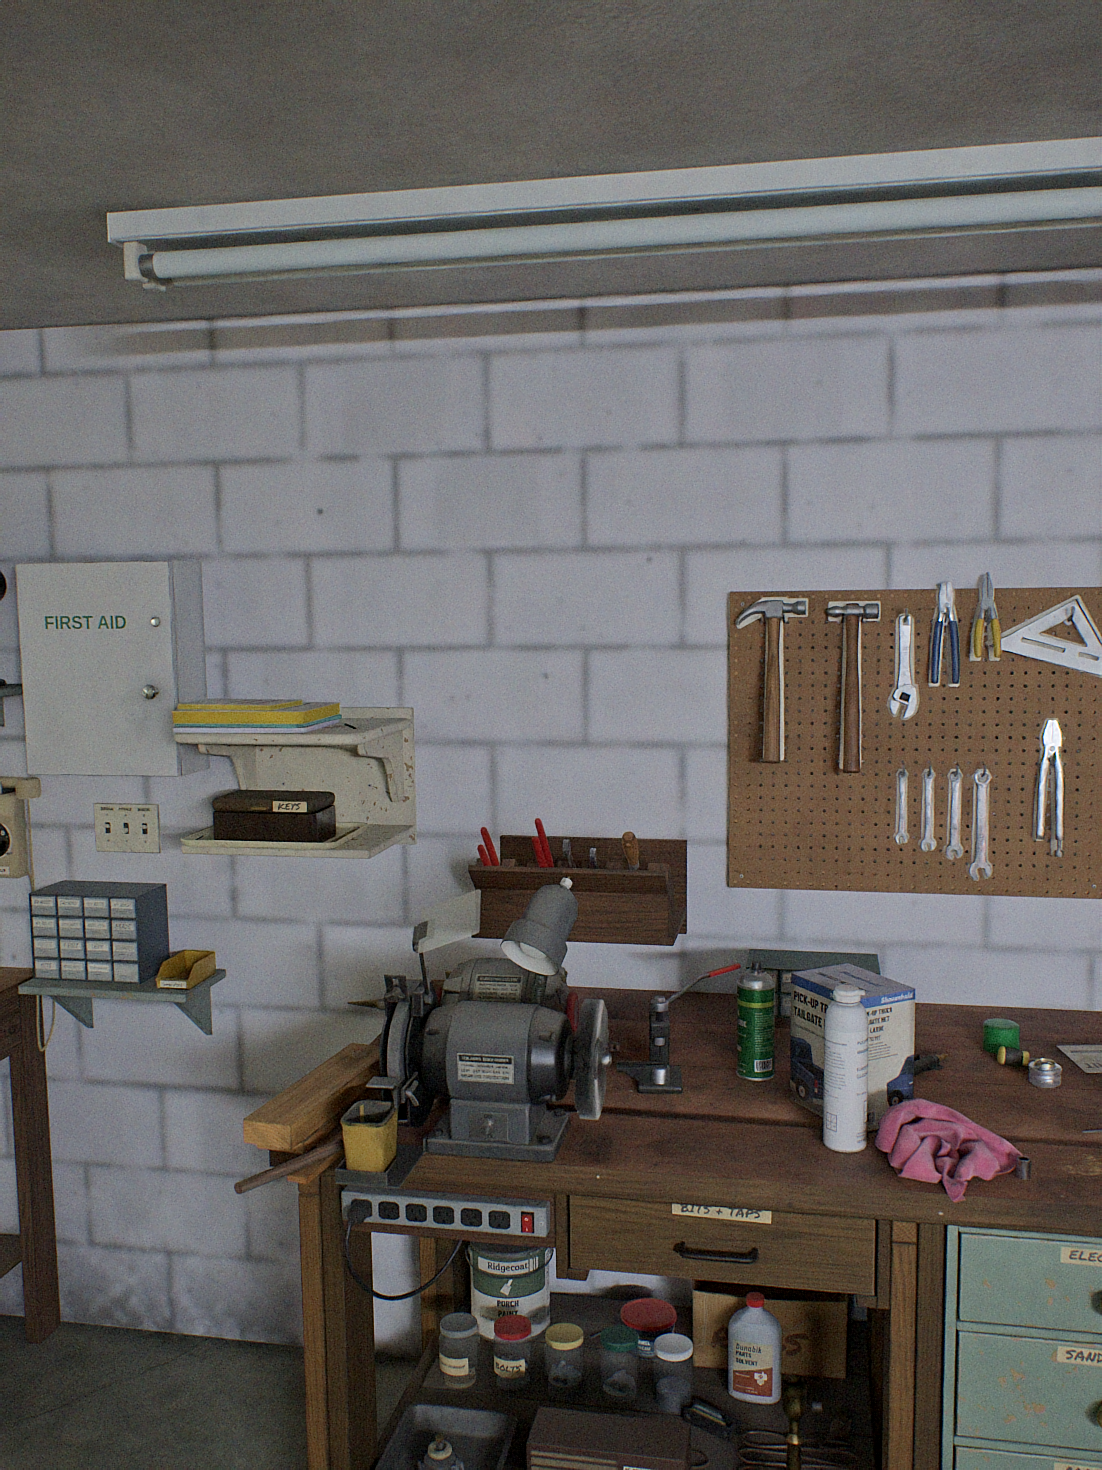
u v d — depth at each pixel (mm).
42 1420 2826
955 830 2625
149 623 2798
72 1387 2943
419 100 1616
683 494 2693
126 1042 3094
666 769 2765
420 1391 2568
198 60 1487
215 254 2048
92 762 2862
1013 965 2669
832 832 2686
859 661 2637
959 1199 1830
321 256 2016
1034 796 2600
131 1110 3112
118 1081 3110
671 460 2690
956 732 2615
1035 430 2546
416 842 2888
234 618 2919
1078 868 2598
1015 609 2567
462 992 2260
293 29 1410
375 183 1937
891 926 2709
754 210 1951
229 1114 3061
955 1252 1954
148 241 2080
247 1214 3082
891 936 2711
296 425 2840
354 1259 2206
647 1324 2654
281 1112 2021
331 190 1968
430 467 2792
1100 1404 1937
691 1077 2302
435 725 2854
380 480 2817
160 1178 3117
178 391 2884
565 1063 1974
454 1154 1989
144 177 1896
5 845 3035
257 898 2985
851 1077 1969
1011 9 1383
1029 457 2554
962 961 2688
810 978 2137
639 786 2780
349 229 2025
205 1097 3069
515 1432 2438
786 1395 2110
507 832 2850
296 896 2965
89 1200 3163
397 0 1344
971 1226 1905
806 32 1434
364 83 1560
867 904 2713
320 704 2709
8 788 3039
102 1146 3139
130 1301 3172
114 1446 2736
